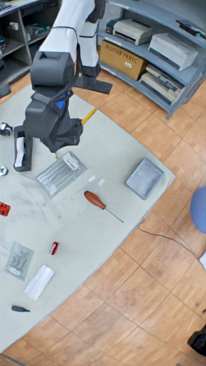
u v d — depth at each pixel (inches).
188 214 53.42
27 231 19.47
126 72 58.89
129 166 21.92
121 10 41.47
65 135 15.36
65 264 18.89
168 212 53.21
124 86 64.44
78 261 19.06
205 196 45.79
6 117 22.83
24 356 38.98
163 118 61.60
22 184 20.68
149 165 21.95
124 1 31.23
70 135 15.31
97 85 24.46
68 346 41.50
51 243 19.34
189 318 44.95
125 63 54.91
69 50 9.08
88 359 40.42
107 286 47.27
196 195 51.95
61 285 18.29
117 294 46.79
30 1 31.36
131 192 21.17
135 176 21.49
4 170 20.95
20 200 20.23
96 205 19.95
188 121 62.48
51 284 18.24
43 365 38.57
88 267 18.96
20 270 18.10
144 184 21.33
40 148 21.86
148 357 40.97
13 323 16.54
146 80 55.98
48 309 17.45
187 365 39.28
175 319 44.93
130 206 20.78
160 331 43.80
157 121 60.98
